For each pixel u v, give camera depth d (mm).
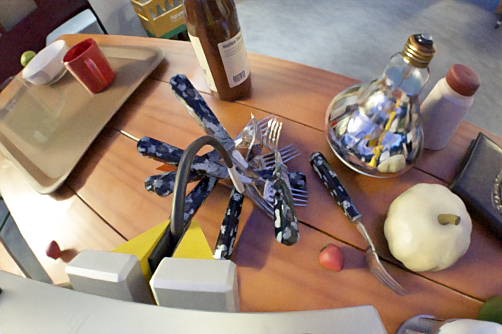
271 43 1666
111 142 369
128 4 1462
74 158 345
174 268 59
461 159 252
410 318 183
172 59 453
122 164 341
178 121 362
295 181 268
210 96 376
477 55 1325
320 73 363
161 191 217
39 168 374
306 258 237
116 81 451
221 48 277
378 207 248
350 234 240
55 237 299
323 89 345
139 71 451
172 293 54
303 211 263
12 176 388
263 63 396
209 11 236
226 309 54
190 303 55
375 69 1381
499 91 1136
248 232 262
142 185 316
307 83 356
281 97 350
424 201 184
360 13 1744
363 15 1723
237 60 303
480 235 203
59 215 317
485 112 1086
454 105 204
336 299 211
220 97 357
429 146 263
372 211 247
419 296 193
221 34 261
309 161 286
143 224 287
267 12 1929
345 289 214
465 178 220
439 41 1449
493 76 1205
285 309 216
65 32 1164
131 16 1542
